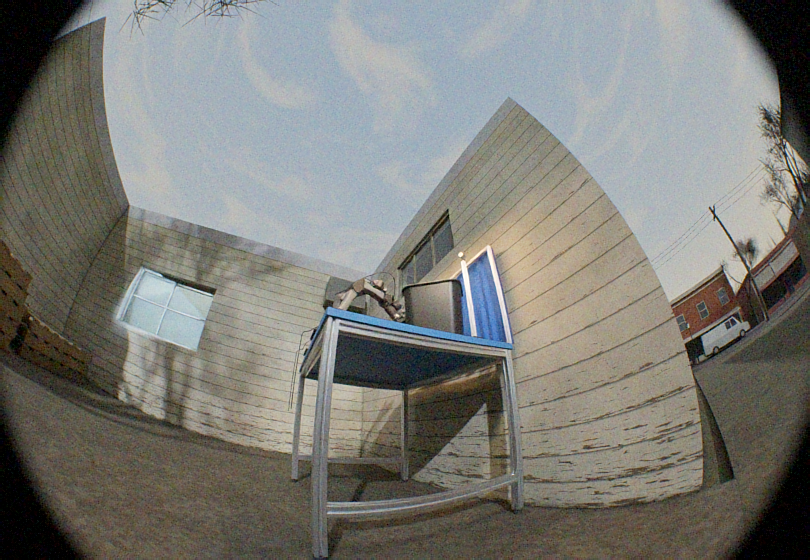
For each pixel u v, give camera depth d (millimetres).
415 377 1755
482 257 1695
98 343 1448
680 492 240
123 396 1457
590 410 768
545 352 1091
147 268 2426
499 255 1602
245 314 2994
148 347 1981
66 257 1040
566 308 1047
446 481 1361
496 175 1816
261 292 3268
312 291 3704
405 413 1960
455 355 1267
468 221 2050
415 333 985
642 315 679
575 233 1078
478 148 2162
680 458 321
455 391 1627
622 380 685
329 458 1479
